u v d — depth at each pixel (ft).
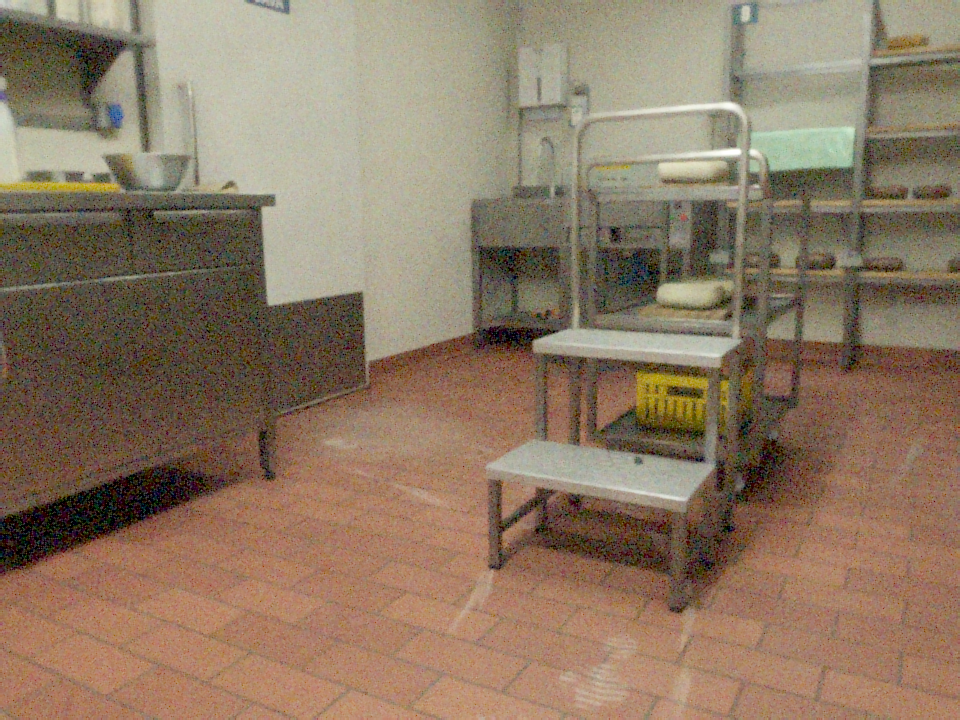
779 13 13.451
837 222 13.560
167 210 6.779
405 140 13.158
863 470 8.180
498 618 5.347
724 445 7.460
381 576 5.989
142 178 6.894
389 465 8.597
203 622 5.344
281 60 10.150
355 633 5.182
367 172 12.356
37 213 5.790
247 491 7.856
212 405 7.388
